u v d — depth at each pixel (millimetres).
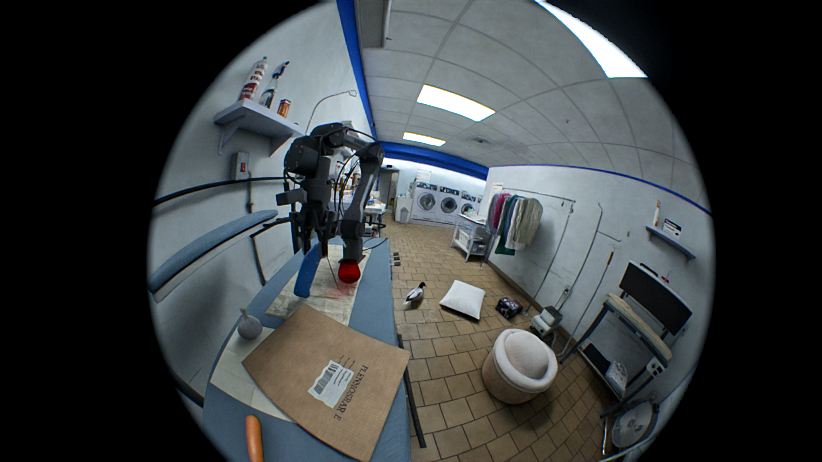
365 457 86
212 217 169
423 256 3107
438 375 1039
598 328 1078
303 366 176
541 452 374
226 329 229
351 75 724
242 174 252
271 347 172
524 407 771
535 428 579
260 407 73
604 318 1031
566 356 1103
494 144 3011
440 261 3044
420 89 1388
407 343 1277
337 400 152
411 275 2363
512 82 844
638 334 419
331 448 82
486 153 3873
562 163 2395
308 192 233
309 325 254
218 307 209
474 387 965
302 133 442
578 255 1477
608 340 905
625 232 831
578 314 1392
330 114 826
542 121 1366
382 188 7669
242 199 318
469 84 1123
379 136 3762
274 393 107
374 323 322
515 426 633
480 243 3432
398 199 5285
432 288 2156
